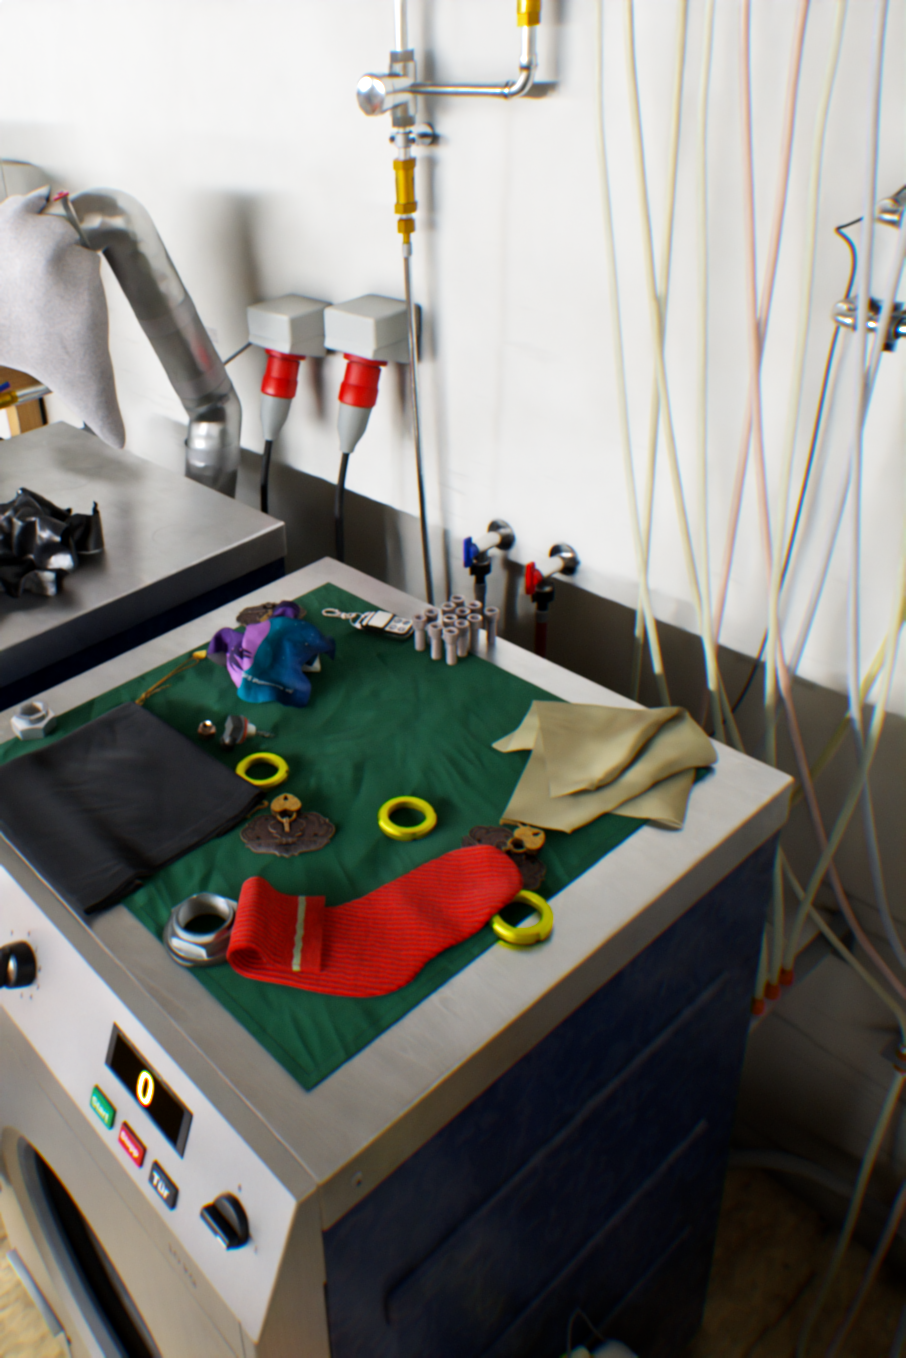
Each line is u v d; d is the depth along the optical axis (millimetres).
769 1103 1739
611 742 1193
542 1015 955
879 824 1415
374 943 1000
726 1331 1605
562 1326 1235
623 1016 1073
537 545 1719
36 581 1635
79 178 2418
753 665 1483
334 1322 904
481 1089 927
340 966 981
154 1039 940
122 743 1288
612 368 1497
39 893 1105
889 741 1365
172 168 2134
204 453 2057
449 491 1834
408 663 1391
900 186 1140
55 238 1727
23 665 1555
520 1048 948
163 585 1665
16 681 1561
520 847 1089
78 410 1913
